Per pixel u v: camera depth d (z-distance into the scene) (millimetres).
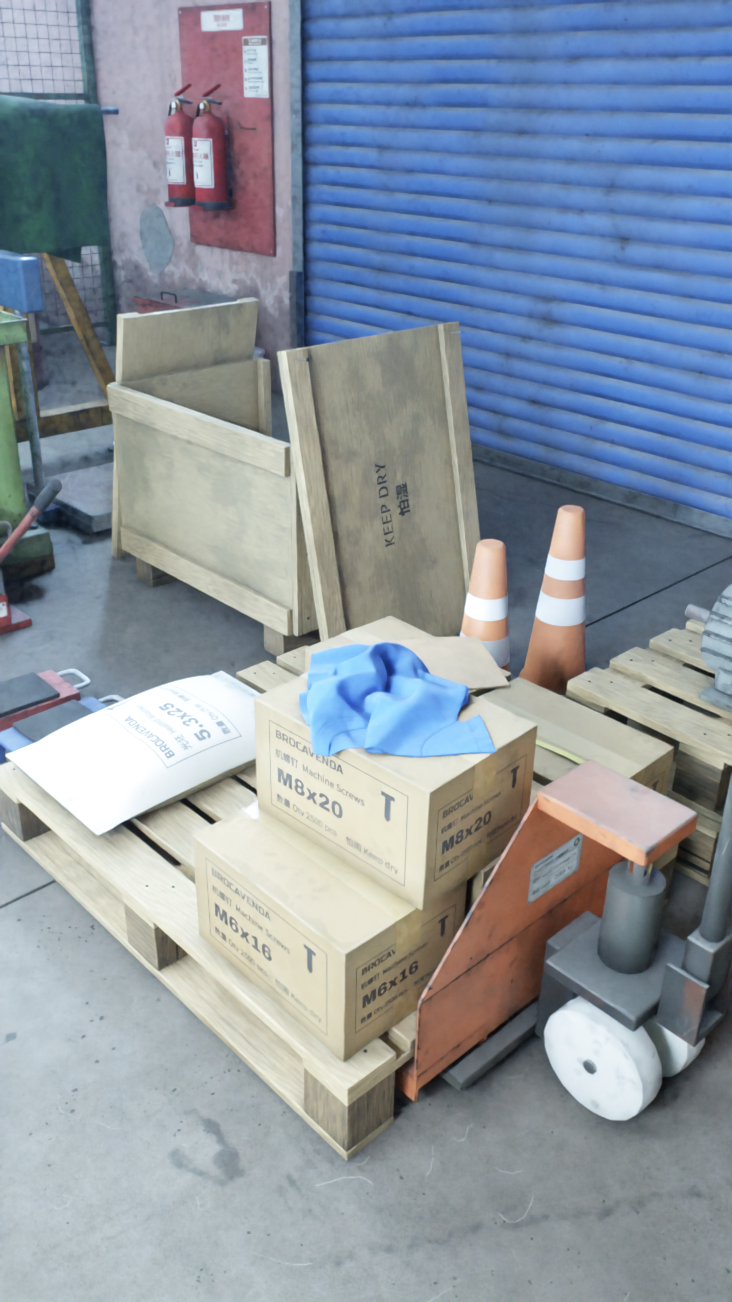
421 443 2695
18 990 1729
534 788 1676
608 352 3709
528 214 3769
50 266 3869
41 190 3618
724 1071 1606
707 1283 1318
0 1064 1597
